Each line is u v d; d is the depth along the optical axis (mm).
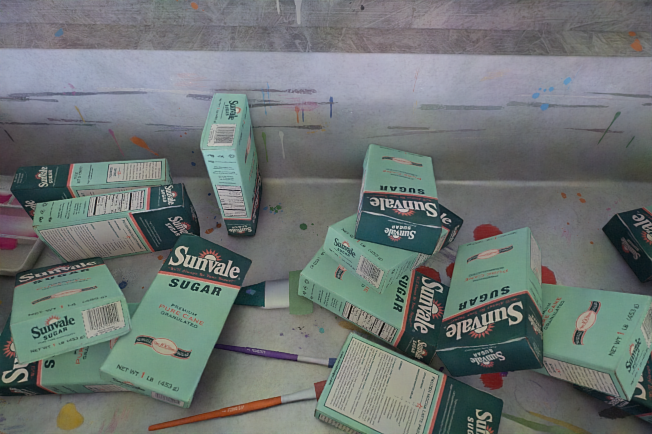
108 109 557
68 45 495
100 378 450
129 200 523
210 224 613
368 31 518
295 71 511
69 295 410
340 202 639
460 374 432
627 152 613
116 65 506
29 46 493
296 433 460
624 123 571
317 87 529
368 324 491
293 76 517
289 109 556
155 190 533
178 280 476
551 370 415
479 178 658
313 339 519
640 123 571
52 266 516
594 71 509
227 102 499
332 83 524
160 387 412
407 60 499
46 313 377
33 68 510
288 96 540
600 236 610
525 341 380
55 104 552
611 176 653
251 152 534
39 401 475
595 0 493
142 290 553
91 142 604
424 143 602
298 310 526
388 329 479
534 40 512
